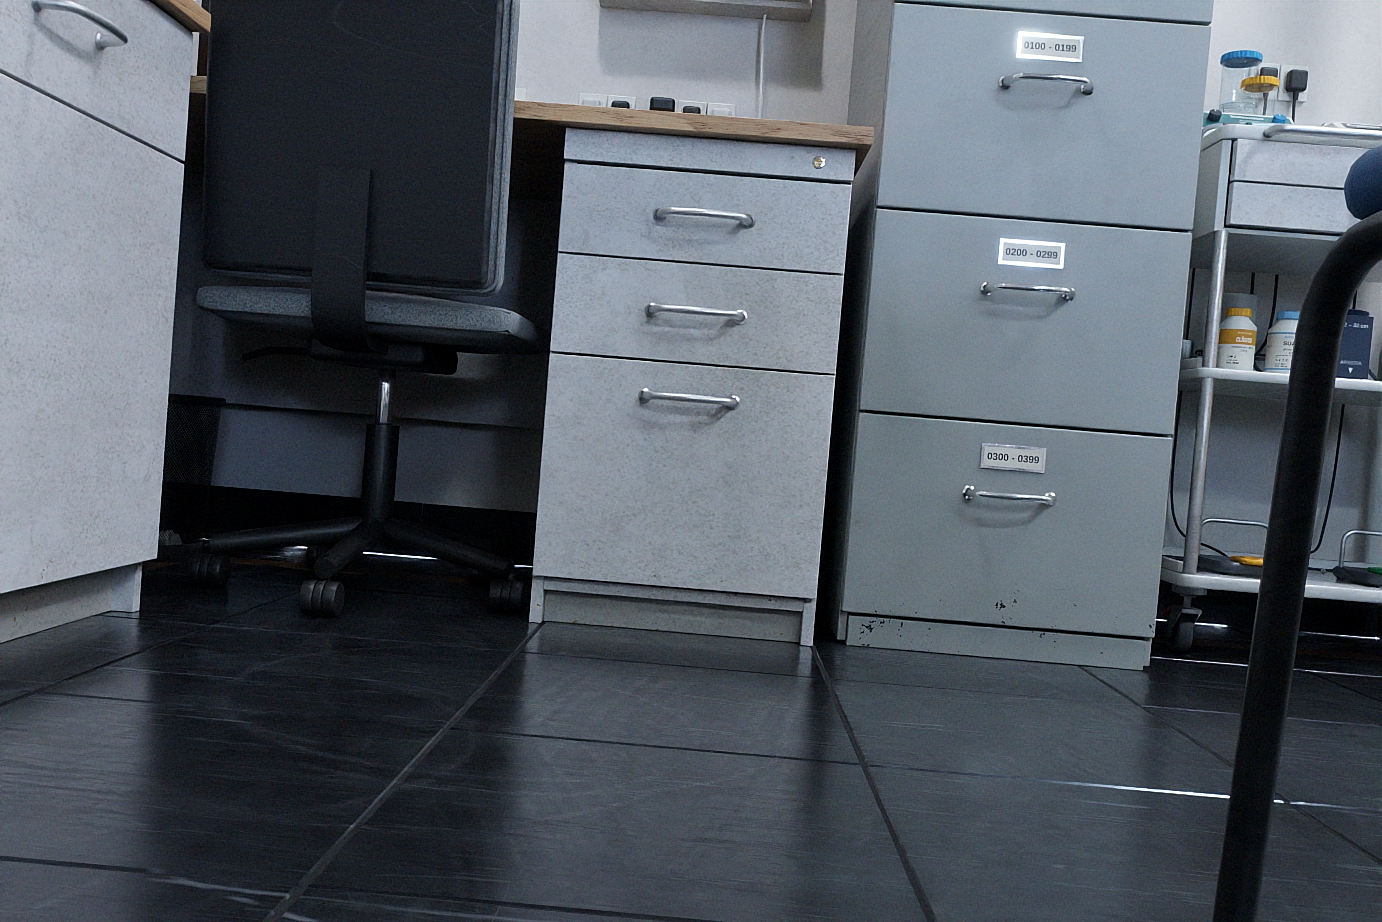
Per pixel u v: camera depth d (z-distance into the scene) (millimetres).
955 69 1777
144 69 1475
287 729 1105
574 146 1744
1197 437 1949
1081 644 1799
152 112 1504
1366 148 1924
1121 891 863
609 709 1282
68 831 813
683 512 1755
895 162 1783
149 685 1225
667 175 1742
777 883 824
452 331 1733
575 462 1757
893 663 1691
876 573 1800
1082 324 1783
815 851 894
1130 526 1789
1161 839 991
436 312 1716
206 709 1151
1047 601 1795
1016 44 1774
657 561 1758
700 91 2413
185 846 803
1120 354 1783
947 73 1778
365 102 1641
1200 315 2400
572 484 1758
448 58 1631
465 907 742
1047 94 1775
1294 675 1868
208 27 1595
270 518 2449
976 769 1162
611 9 2413
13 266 1240
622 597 1800
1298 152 1919
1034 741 1296
